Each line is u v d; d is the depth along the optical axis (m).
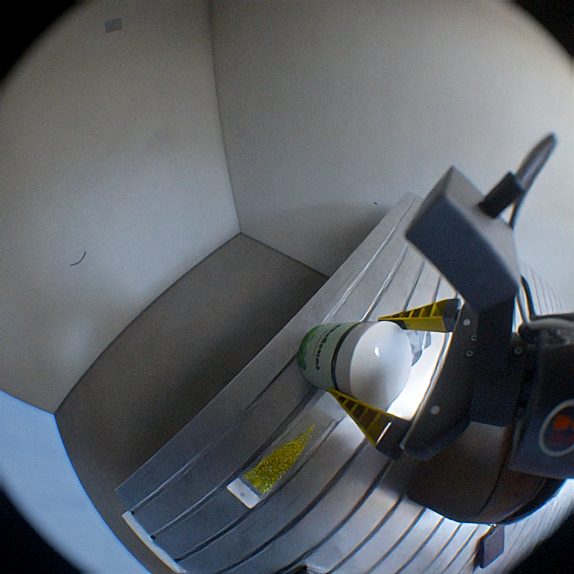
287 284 1.615
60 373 0.779
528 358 0.055
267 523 0.152
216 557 0.093
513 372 0.057
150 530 0.099
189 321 1.397
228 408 0.271
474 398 0.073
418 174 0.744
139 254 1.224
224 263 1.773
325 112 0.788
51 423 0.567
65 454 0.480
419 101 0.506
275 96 0.843
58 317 0.743
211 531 0.130
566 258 0.351
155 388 1.056
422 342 0.319
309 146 0.988
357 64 0.516
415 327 0.180
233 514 0.158
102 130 0.568
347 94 0.659
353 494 0.182
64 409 0.744
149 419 0.914
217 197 1.598
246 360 1.227
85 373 1.012
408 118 0.592
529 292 0.067
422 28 0.226
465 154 0.535
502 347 0.058
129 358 1.167
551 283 0.469
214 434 0.243
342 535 0.134
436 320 0.154
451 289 0.413
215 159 1.368
